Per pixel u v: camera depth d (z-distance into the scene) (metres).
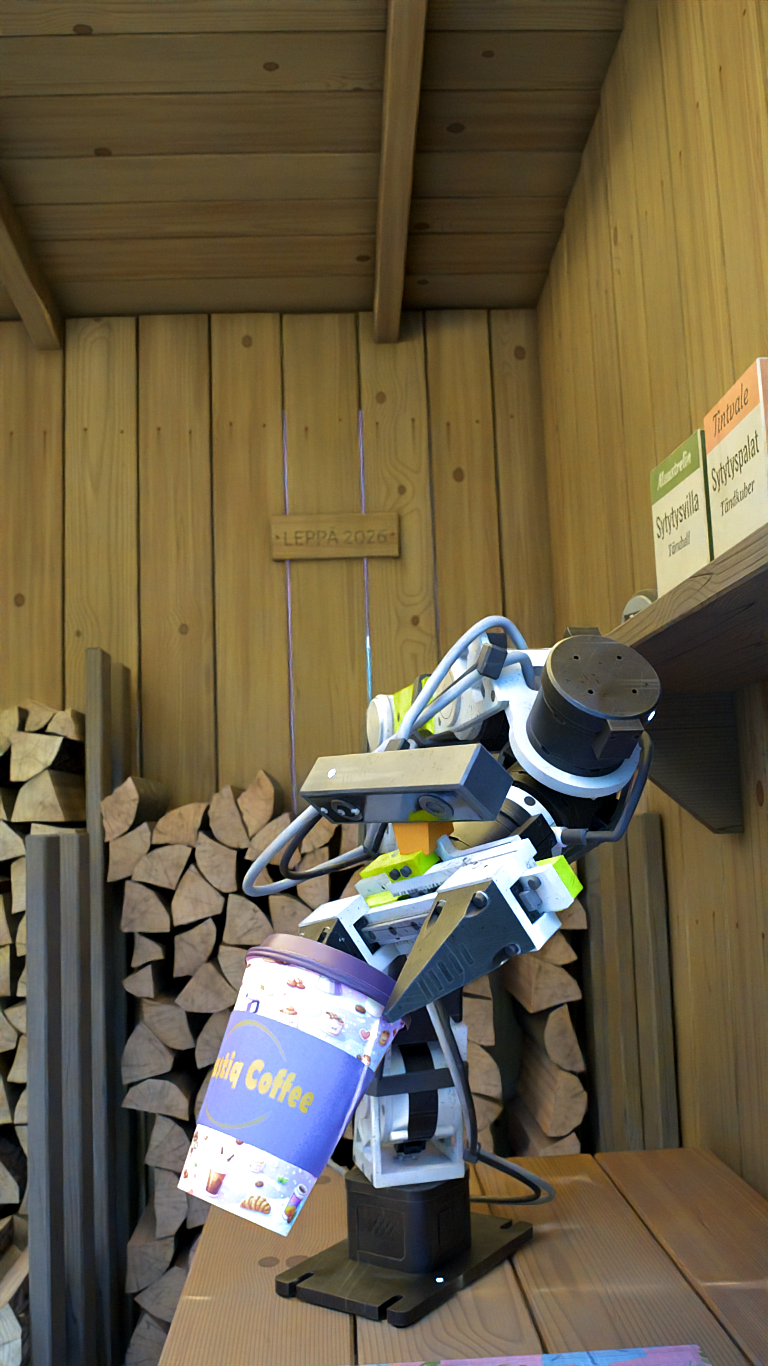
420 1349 0.782
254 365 2.076
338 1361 0.768
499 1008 1.952
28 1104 1.312
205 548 2.031
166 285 2.001
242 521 2.039
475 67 1.529
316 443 2.062
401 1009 0.496
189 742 1.987
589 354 1.694
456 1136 0.917
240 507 2.042
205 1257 0.966
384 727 0.859
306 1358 0.774
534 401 2.088
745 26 1.026
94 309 2.064
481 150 1.697
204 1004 1.620
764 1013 1.066
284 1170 0.475
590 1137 1.816
